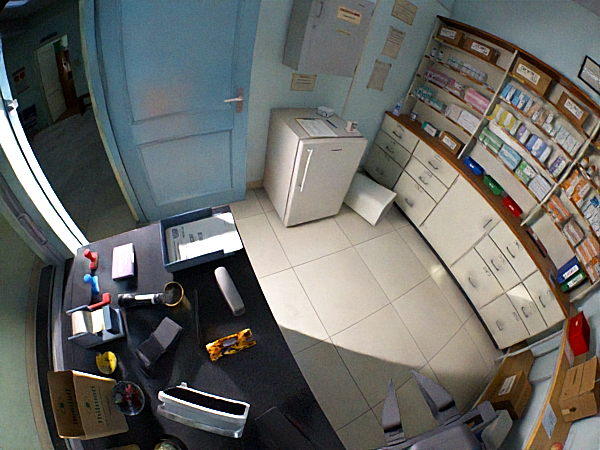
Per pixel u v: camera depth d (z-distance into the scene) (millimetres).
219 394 380
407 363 1355
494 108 1276
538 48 670
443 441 80
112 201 1711
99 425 178
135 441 241
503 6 689
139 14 533
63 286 392
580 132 635
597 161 584
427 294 1773
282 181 1698
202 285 535
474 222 1555
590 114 509
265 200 2100
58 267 398
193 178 1589
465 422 128
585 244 755
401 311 1628
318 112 1614
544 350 1172
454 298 1794
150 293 481
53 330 292
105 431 181
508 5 640
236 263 597
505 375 1115
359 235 2053
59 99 2614
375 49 1437
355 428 1024
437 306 1709
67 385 196
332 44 1084
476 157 1689
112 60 644
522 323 1188
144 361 359
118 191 1804
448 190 1740
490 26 941
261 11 918
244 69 1115
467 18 1081
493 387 1074
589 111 507
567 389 408
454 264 1938
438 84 1669
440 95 1785
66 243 423
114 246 528
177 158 1385
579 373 399
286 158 1529
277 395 406
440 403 154
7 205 188
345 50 1148
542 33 545
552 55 589
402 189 2215
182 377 381
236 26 862
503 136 1359
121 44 607
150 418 293
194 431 308
